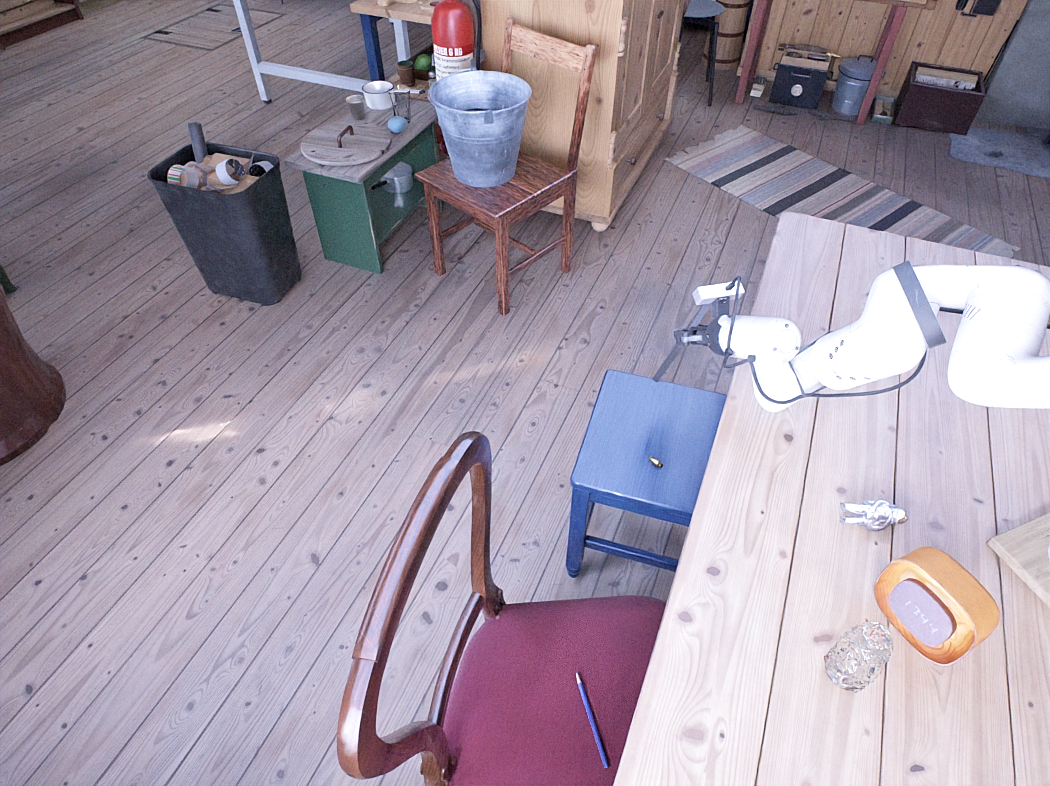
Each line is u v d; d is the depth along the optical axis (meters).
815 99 3.723
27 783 1.421
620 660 1.132
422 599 1.721
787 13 3.788
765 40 3.921
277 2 5.008
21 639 1.638
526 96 2.195
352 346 2.382
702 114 3.717
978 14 3.452
